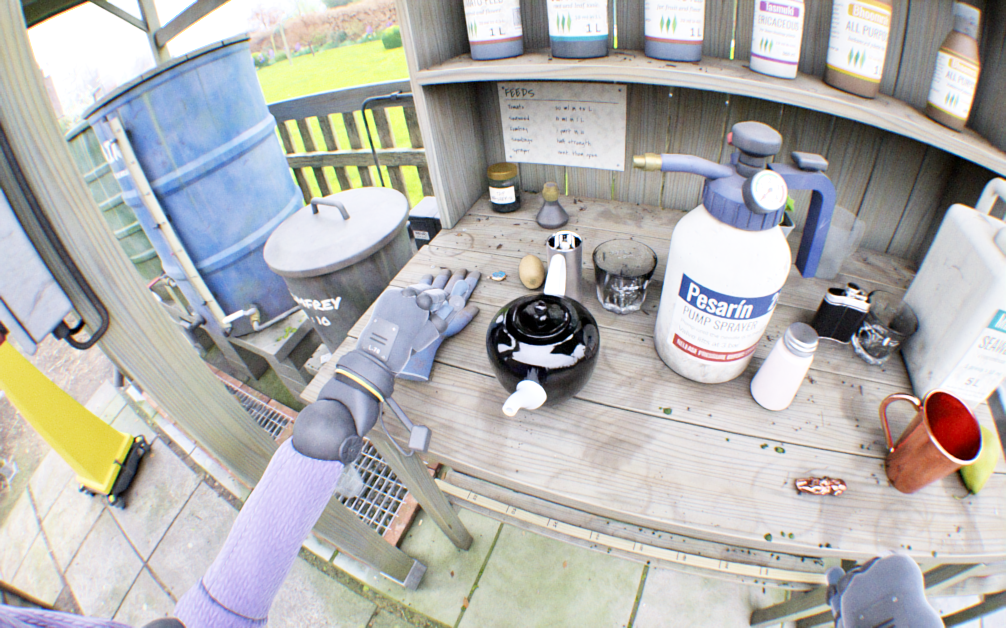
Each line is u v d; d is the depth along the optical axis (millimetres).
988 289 244
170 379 344
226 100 870
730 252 348
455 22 619
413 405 484
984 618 461
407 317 401
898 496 296
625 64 461
